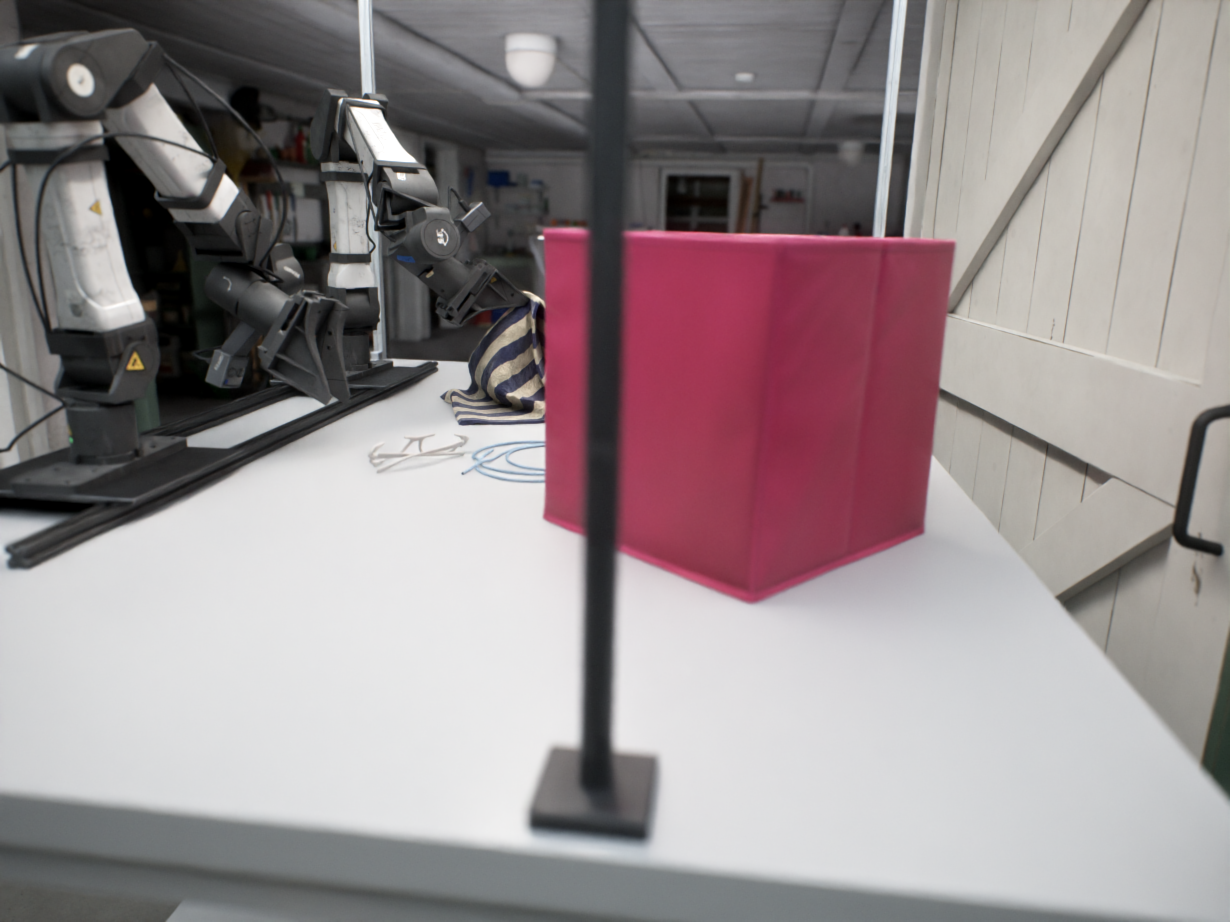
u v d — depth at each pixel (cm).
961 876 41.0
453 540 82.4
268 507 90.3
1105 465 105.7
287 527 84.7
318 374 105.1
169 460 96.8
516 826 43.7
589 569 41.8
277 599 68.8
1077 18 114.9
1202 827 44.8
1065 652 63.3
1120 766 49.8
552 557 78.8
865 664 60.8
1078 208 117.8
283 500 92.7
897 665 60.8
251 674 57.4
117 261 89.6
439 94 577.1
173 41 407.7
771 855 42.1
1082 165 117.1
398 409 138.2
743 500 68.5
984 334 141.0
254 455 107.2
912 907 40.3
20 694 54.4
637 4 328.1
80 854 47.2
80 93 81.5
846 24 340.4
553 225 939.5
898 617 68.3
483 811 44.7
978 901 39.8
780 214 973.3
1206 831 44.6
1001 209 136.3
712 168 977.5
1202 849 43.2
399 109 641.4
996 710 55.4
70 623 63.9
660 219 1006.5
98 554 76.9
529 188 992.1
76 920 146.5
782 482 69.2
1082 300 116.3
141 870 46.9
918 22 345.8
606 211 37.6
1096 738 52.6
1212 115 91.7
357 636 63.0
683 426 72.2
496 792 46.2
